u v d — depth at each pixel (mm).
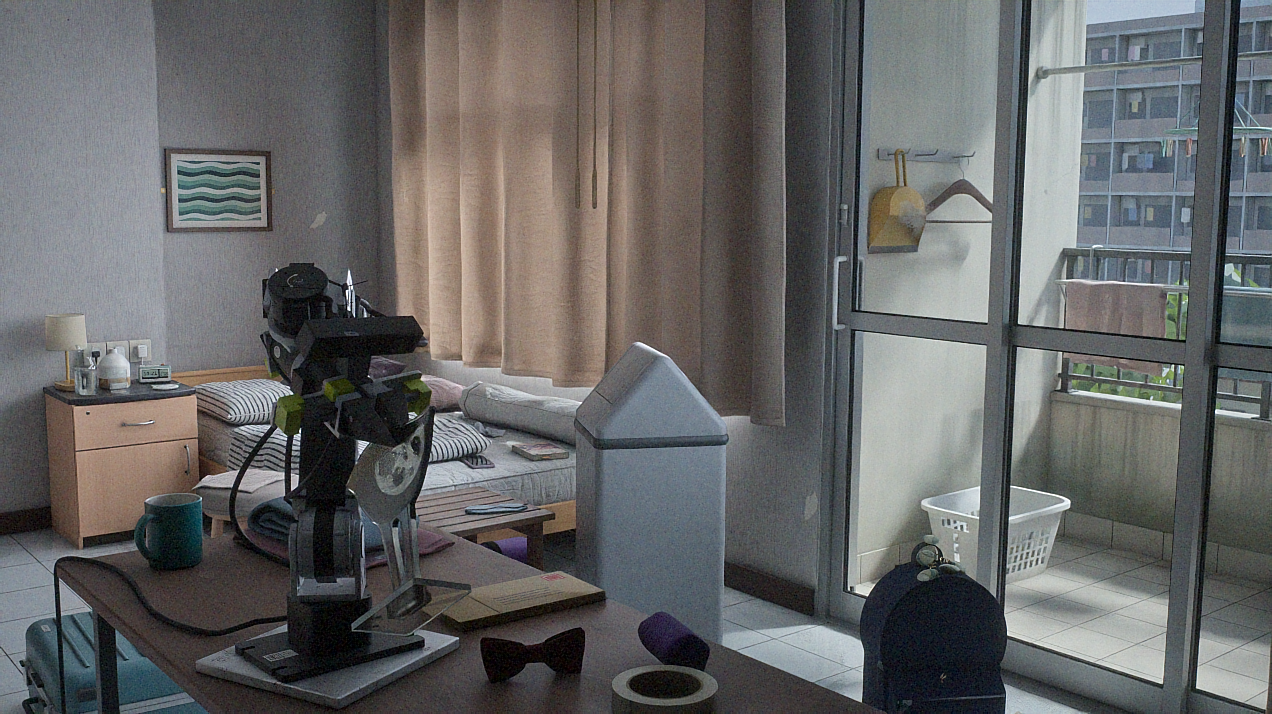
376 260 5887
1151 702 3054
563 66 4320
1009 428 3330
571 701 1336
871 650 2937
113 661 1804
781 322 3684
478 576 1776
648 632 1431
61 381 4668
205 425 4863
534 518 3516
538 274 4664
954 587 2889
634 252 4103
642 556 3433
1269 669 2594
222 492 3591
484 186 4872
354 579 1465
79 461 4432
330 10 5617
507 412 4689
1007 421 3326
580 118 4359
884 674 2887
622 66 4197
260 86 5450
